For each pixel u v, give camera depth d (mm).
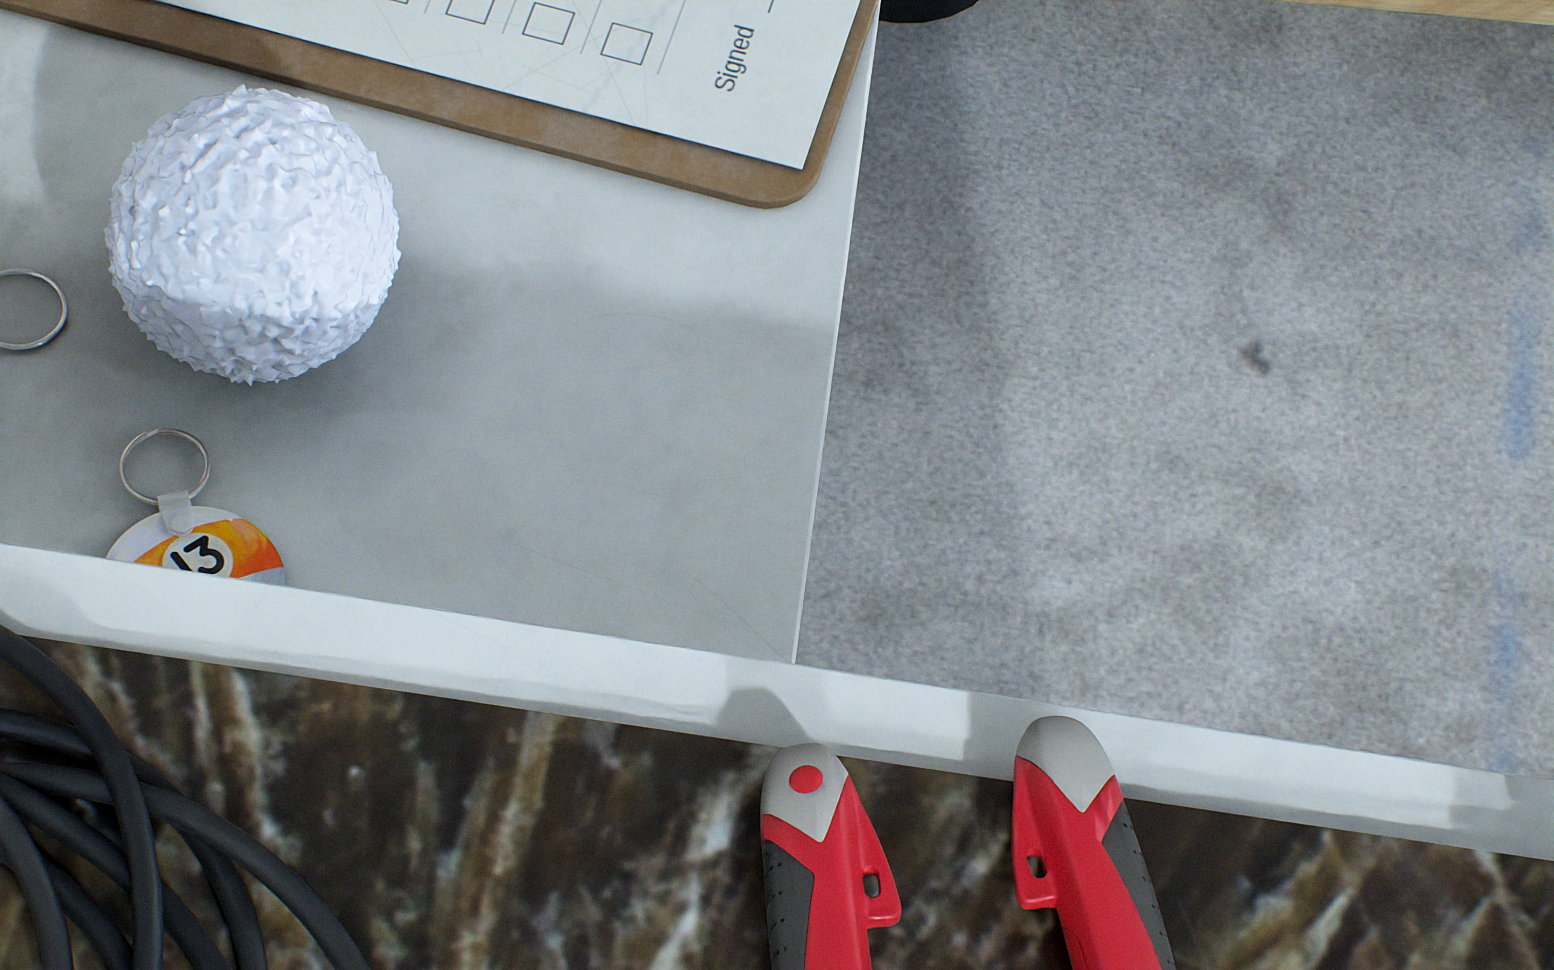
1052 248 1835
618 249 943
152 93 956
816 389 928
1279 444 1793
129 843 683
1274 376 1809
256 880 694
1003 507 1769
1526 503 1786
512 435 917
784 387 928
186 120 889
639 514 910
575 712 717
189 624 720
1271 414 1800
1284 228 1848
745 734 718
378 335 928
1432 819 719
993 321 1814
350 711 711
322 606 724
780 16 973
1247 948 699
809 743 701
